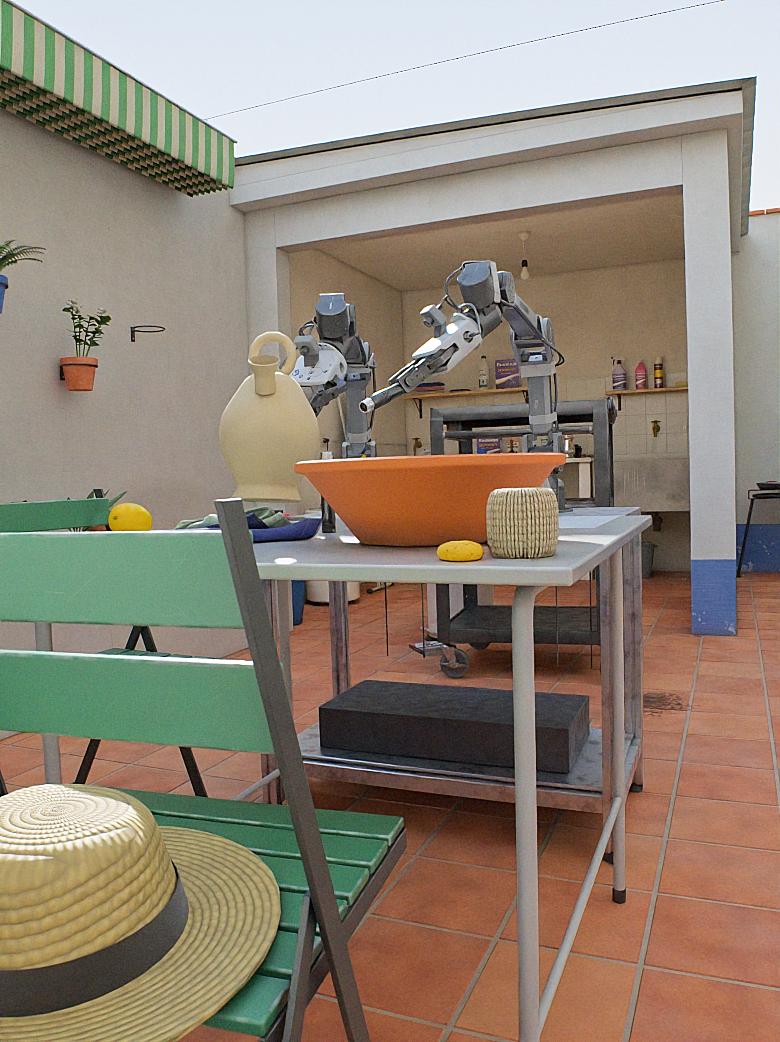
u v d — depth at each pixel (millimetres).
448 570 788
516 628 806
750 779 2042
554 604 4830
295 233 4523
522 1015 829
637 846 1706
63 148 3366
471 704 1943
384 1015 1191
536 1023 828
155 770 2259
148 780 2183
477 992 1238
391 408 6624
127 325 3737
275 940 624
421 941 1384
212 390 4352
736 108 3475
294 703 2899
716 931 1373
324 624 4432
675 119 3577
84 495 3481
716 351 3713
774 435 5800
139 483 3809
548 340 1741
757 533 5885
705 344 3730
